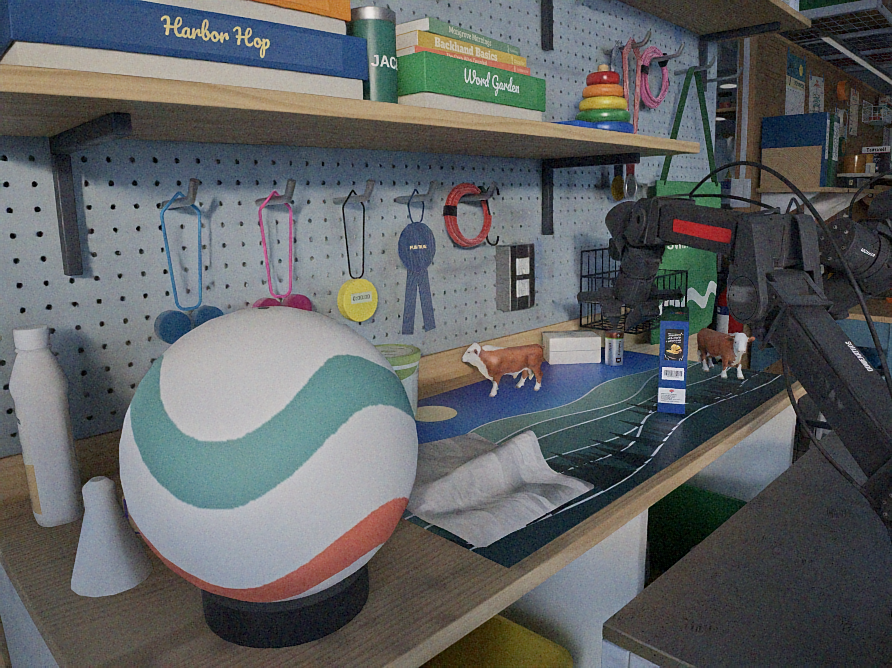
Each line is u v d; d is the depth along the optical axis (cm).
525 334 124.6
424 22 71.9
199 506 36.7
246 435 36.8
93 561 49.0
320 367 40.0
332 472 38.1
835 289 84.7
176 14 48.7
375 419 40.8
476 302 113.7
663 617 56.3
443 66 70.7
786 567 63.2
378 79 65.7
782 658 50.3
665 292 104.9
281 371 38.8
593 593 74.8
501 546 55.3
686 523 115.0
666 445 77.2
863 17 288.2
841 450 92.3
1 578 58.8
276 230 84.3
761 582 60.9
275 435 37.1
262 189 82.2
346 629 44.8
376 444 40.4
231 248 80.1
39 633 47.4
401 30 73.9
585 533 57.4
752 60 256.7
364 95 65.9
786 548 66.7
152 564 53.5
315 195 87.9
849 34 308.3
